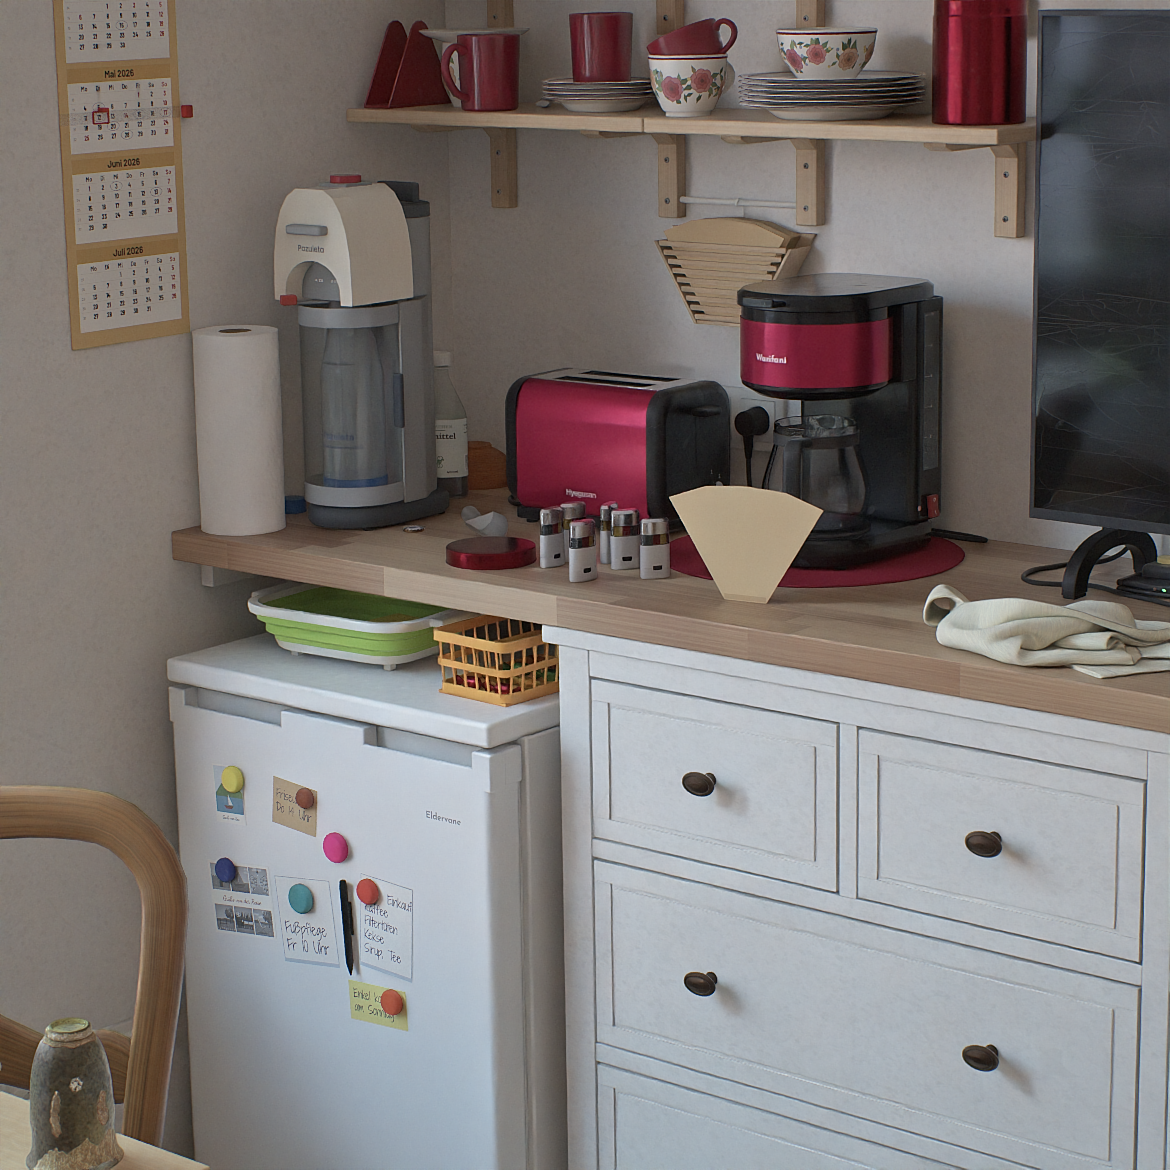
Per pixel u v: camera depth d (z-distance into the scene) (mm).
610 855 3323
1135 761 2858
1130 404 3239
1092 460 3282
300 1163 3634
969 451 3561
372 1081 3523
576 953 3383
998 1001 3013
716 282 3697
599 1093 3399
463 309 4051
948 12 3261
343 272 3572
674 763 3236
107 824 2807
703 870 3238
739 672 3149
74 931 3652
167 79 3591
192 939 3691
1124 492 3263
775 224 3668
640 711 3257
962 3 3247
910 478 3452
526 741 3350
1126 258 3209
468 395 4074
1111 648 2958
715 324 3710
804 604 3228
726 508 3235
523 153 3931
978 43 3250
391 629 3478
